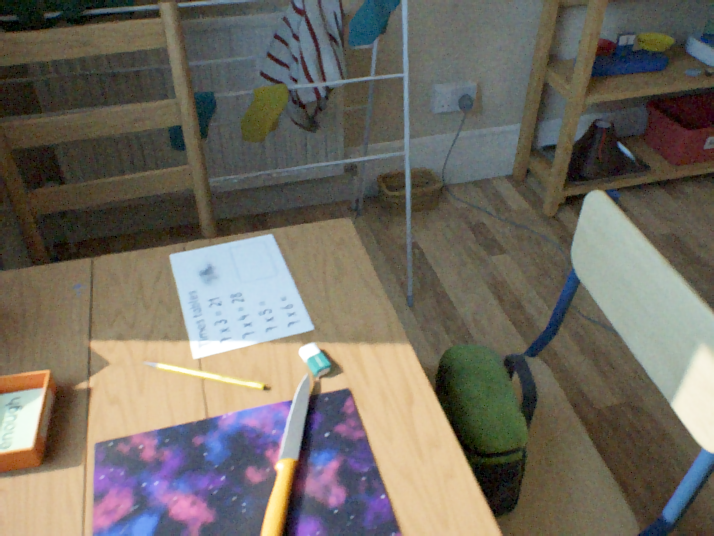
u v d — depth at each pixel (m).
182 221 2.271
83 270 0.923
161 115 1.326
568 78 2.167
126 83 1.874
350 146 2.297
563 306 1.144
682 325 0.841
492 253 2.171
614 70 2.161
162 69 1.873
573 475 1.029
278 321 0.846
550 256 2.161
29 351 0.806
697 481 0.852
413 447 0.703
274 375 0.778
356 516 0.640
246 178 2.163
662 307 0.876
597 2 1.871
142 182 1.381
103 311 0.860
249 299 0.877
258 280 0.907
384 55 2.126
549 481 1.021
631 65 2.162
